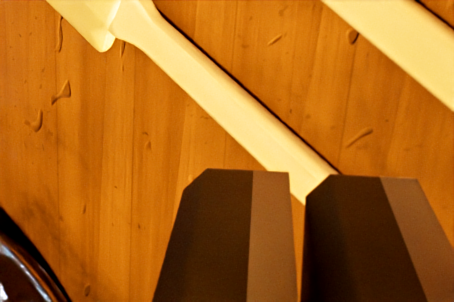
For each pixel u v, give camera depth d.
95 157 0.352
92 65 0.335
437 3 0.231
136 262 0.357
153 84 0.315
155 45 0.297
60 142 0.365
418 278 0.054
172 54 0.292
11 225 0.413
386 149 0.257
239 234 0.061
